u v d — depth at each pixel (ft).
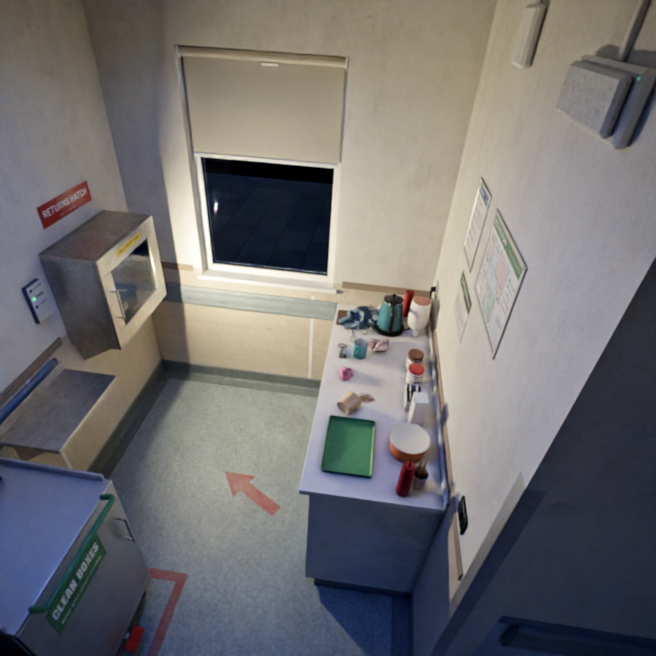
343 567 7.204
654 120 2.358
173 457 9.721
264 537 8.373
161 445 9.962
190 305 10.594
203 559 7.971
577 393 2.821
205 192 9.159
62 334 7.694
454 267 7.358
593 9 3.261
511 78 5.243
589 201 2.972
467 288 6.215
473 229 6.256
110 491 5.647
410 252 9.066
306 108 7.838
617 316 2.482
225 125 8.186
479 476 4.626
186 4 7.009
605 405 2.831
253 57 7.350
